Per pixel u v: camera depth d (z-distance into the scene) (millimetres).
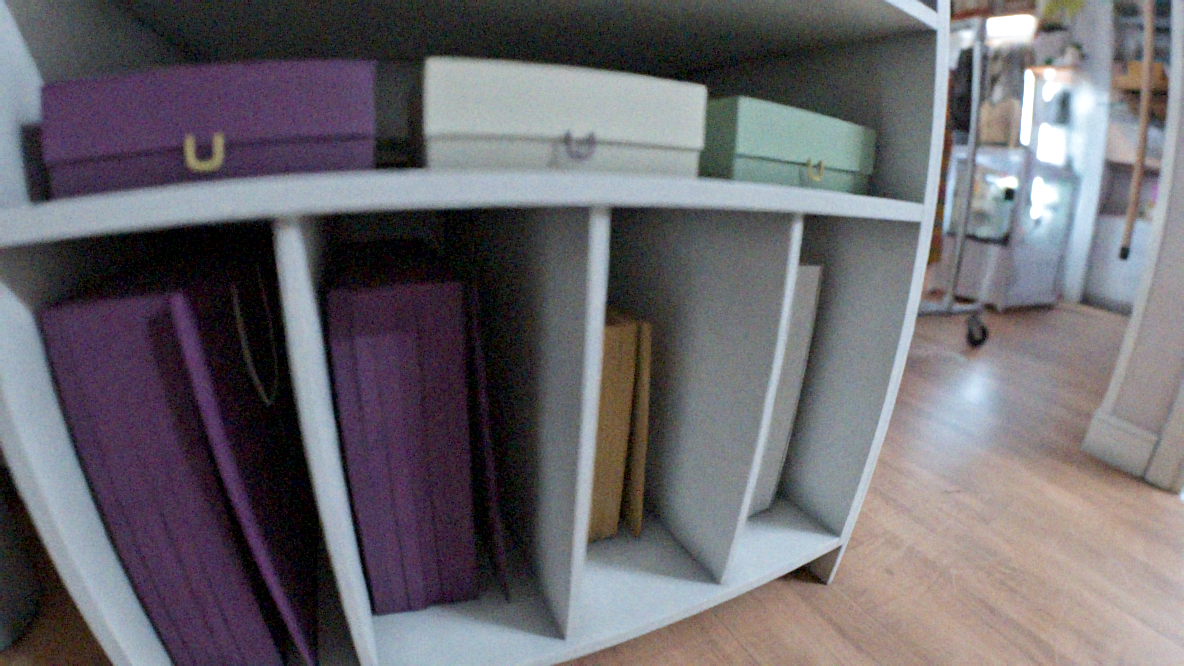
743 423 453
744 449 454
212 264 354
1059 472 762
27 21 205
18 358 219
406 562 440
